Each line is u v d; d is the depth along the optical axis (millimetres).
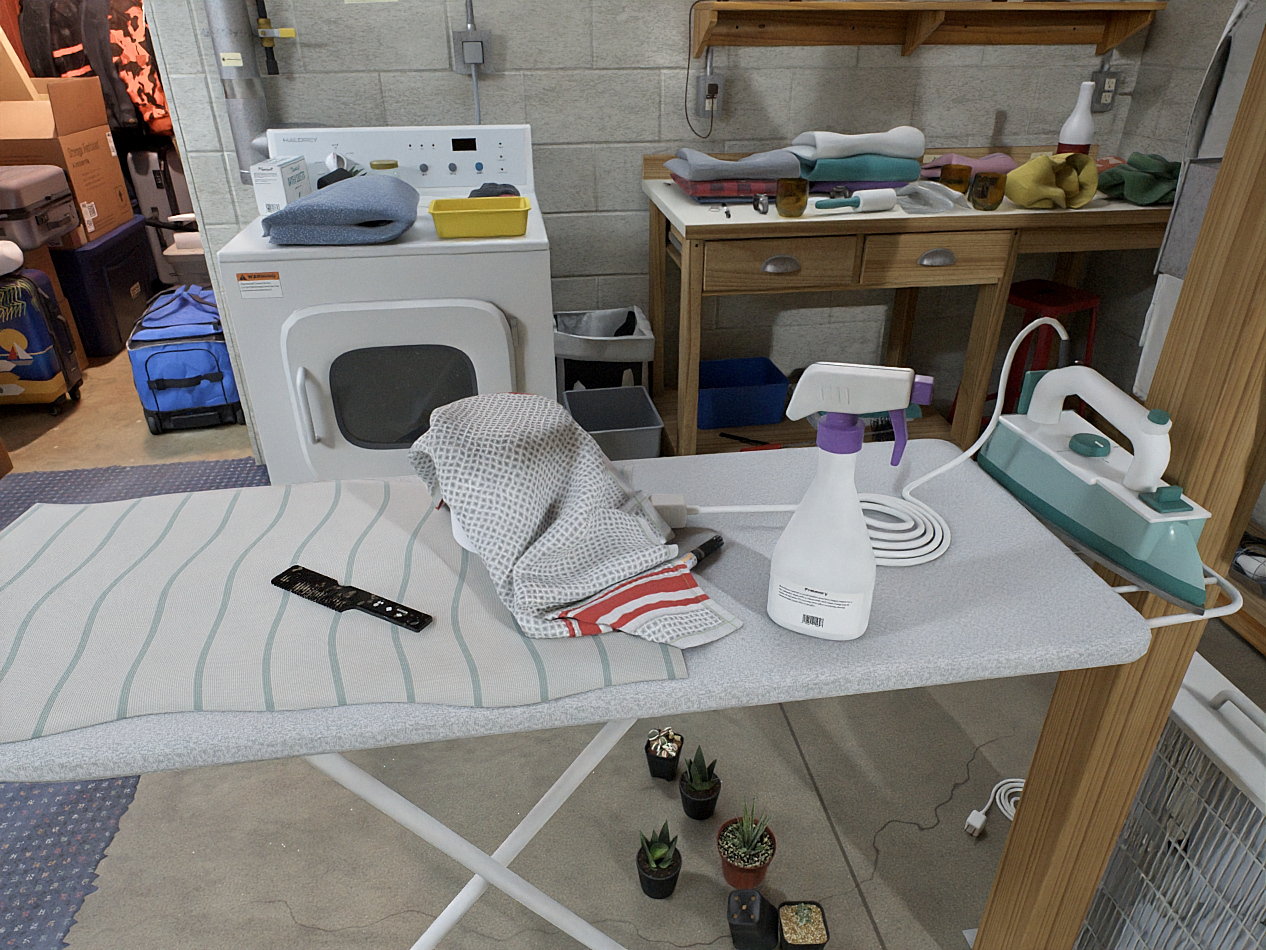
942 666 659
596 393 2516
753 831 1491
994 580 748
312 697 618
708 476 916
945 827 1583
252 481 2752
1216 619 2126
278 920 1421
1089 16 2546
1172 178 2190
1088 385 834
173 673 641
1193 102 2470
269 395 1893
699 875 1495
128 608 712
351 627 690
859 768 1707
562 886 1476
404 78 2367
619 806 1626
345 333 1817
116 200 3900
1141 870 1188
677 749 1654
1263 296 745
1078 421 920
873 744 1763
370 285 1812
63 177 3403
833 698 1882
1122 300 2816
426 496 876
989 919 1283
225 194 2439
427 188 2248
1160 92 2590
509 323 1898
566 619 678
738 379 2769
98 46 3873
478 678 636
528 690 624
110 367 3656
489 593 730
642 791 1657
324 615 703
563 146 2517
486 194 2108
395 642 673
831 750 1749
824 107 2575
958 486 896
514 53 2378
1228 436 815
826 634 671
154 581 746
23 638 678
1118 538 782
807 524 642
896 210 2157
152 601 721
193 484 2735
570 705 620
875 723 1815
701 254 2093
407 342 1852
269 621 697
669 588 710
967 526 826
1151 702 987
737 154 2565
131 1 3828
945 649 666
